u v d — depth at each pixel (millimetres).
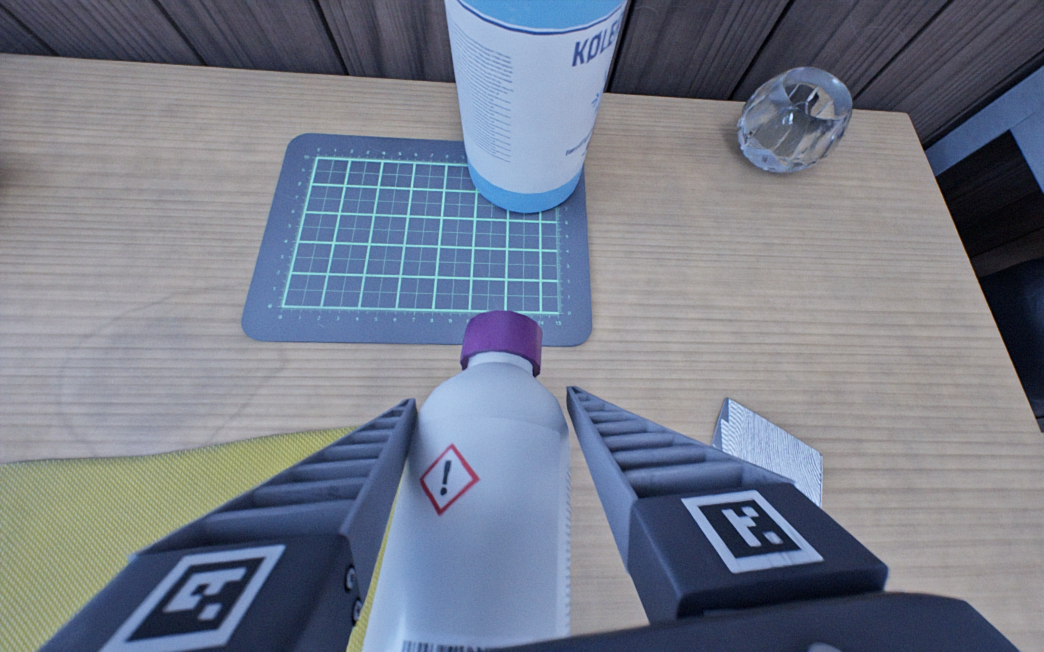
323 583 67
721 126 344
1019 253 658
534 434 122
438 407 127
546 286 276
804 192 327
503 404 123
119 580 67
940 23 304
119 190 279
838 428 261
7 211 268
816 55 328
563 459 130
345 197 287
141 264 262
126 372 239
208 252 269
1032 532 248
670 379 264
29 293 250
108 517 213
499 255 281
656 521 78
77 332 245
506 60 176
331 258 270
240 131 304
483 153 243
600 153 324
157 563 71
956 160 388
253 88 319
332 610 68
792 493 85
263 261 266
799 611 55
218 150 297
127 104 304
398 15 297
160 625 59
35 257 258
